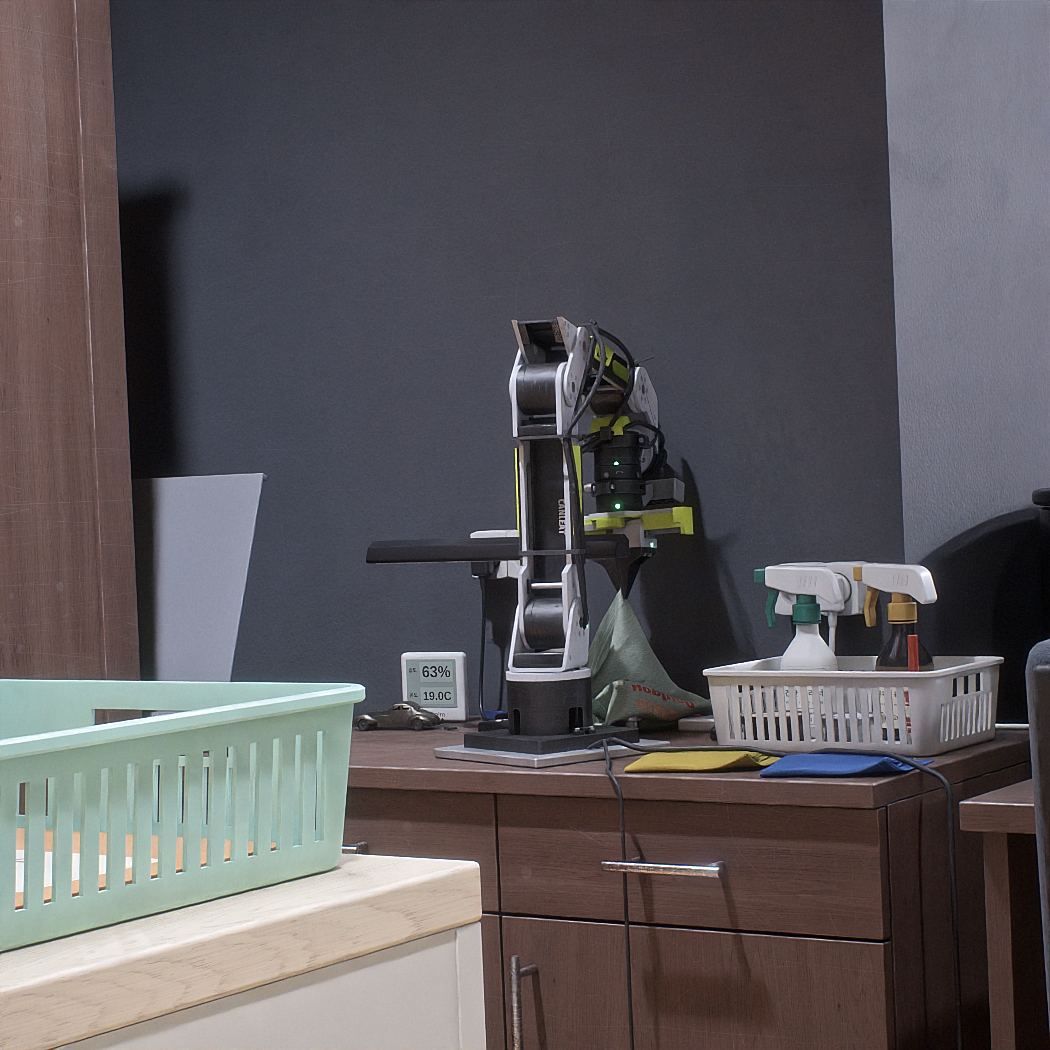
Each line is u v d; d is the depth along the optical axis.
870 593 2.780
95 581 2.977
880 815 2.433
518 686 2.756
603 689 3.005
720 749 2.677
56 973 0.835
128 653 3.011
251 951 0.916
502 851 2.674
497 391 3.269
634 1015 2.591
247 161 3.485
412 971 1.001
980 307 3.163
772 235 3.038
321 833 1.021
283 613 3.482
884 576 2.761
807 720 2.679
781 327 3.036
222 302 3.520
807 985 2.479
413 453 3.348
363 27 3.365
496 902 2.681
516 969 2.620
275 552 3.485
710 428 3.096
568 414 2.792
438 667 3.209
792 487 3.037
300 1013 0.942
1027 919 2.381
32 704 1.142
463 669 3.200
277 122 3.452
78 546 2.954
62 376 2.939
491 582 3.286
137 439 3.618
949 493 3.070
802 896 2.478
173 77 3.553
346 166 3.390
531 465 2.825
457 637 3.320
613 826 2.596
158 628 3.206
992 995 2.360
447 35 3.290
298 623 3.468
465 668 3.204
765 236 3.043
